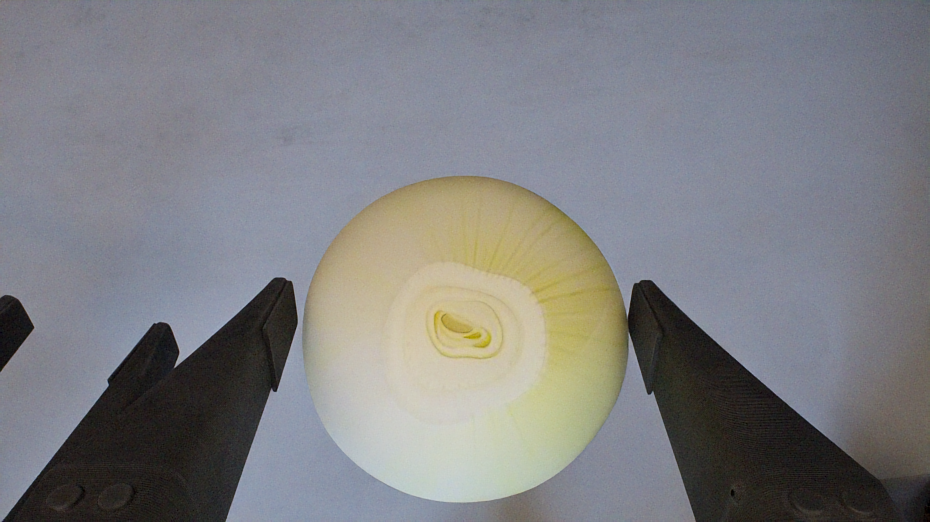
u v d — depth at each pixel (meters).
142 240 0.540
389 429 0.143
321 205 0.548
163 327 0.189
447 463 0.144
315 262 0.529
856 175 0.546
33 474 0.474
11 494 0.469
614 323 0.150
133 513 0.093
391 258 0.144
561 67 0.593
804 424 0.110
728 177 0.548
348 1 0.627
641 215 0.537
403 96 0.586
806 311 0.504
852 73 0.583
